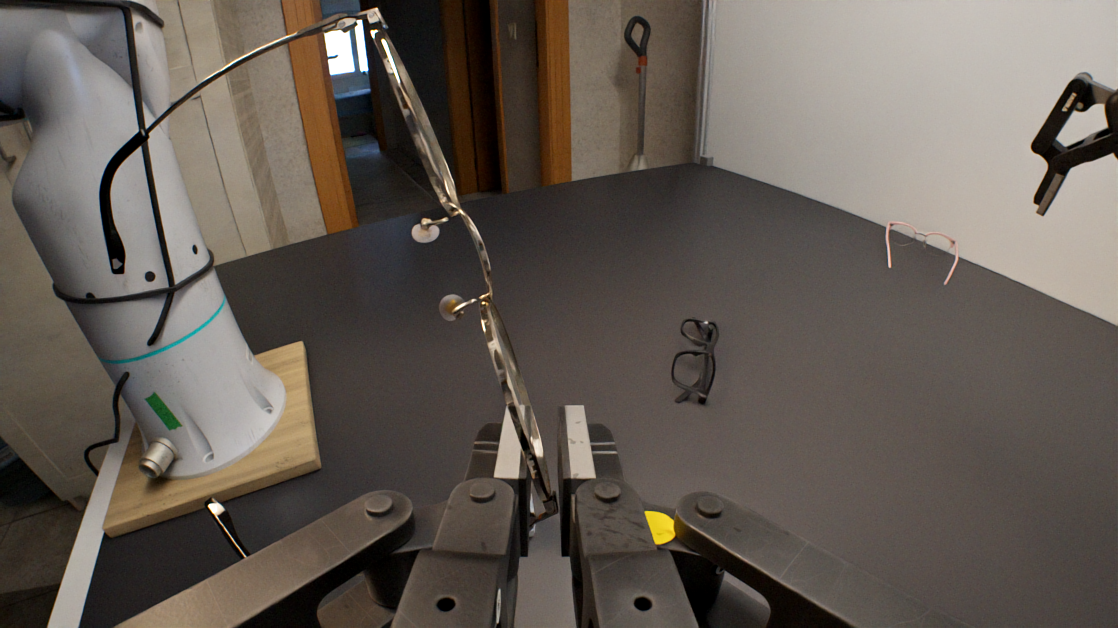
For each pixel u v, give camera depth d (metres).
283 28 1.133
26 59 0.171
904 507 0.303
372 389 0.454
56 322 0.771
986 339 0.490
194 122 0.791
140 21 0.206
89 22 0.183
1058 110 0.212
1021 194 0.590
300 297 0.630
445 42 2.801
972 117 0.625
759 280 0.641
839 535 0.292
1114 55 0.415
